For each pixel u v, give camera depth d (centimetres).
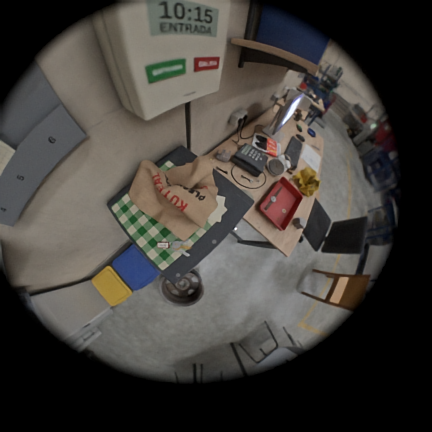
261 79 48.6
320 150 81.0
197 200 28.6
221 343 58.1
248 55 24.5
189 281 97.3
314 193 61.4
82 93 12.0
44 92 6.2
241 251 112.3
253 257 108.7
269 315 72.4
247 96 55.0
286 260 103.3
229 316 78.4
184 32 7.4
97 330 49.9
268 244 62.4
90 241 43.1
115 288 58.9
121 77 11.7
